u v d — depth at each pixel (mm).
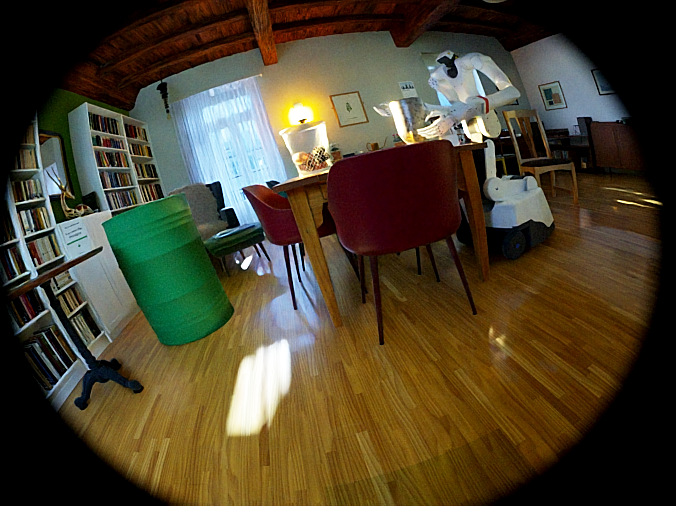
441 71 1427
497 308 1115
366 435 689
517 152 2385
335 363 1083
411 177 887
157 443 709
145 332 1746
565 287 1046
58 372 995
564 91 3112
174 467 597
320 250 1226
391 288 1606
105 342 1597
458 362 890
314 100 3648
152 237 1333
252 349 1314
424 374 888
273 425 797
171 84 3206
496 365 804
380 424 720
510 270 1387
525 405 591
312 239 1209
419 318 1241
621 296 786
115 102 2662
